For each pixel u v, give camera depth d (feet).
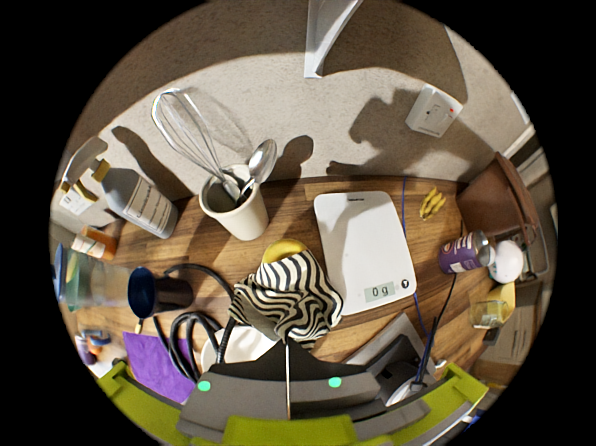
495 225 0.668
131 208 0.512
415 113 0.531
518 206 0.415
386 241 0.879
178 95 0.346
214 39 0.193
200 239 0.890
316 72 0.381
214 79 0.350
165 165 0.659
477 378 1.930
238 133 0.641
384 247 0.866
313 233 0.938
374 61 0.339
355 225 0.903
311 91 0.493
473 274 0.880
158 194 0.717
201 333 0.700
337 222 0.904
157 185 0.773
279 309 0.710
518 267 0.505
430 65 0.276
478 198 0.821
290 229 0.939
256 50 0.285
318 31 0.218
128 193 0.472
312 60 0.348
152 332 0.644
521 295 1.450
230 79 0.373
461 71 0.221
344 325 0.769
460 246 0.708
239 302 0.690
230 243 0.893
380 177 1.120
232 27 0.170
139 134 0.403
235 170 0.665
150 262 0.808
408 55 0.270
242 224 0.689
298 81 0.442
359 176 1.106
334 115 0.624
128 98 0.214
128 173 0.454
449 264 0.798
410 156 0.921
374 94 0.500
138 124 0.355
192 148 0.633
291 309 0.506
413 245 0.943
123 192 0.439
